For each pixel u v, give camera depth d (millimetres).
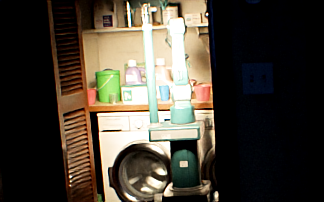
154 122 4103
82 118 4609
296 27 2602
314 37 2859
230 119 2717
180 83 4098
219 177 2785
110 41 5417
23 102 4713
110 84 4889
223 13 2636
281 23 2612
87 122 4661
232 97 2715
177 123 4131
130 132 4757
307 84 2638
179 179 4170
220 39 2665
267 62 2651
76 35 4538
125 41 5389
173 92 4103
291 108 2671
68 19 4462
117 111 4813
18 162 4825
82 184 4639
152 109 4087
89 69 5291
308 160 2699
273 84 2663
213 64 2693
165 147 4722
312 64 2779
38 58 4615
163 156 4688
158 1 3948
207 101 4619
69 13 4438
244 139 2740
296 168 2716
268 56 2649
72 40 4499
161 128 4063
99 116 4787
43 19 4228
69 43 4444
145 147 4704
